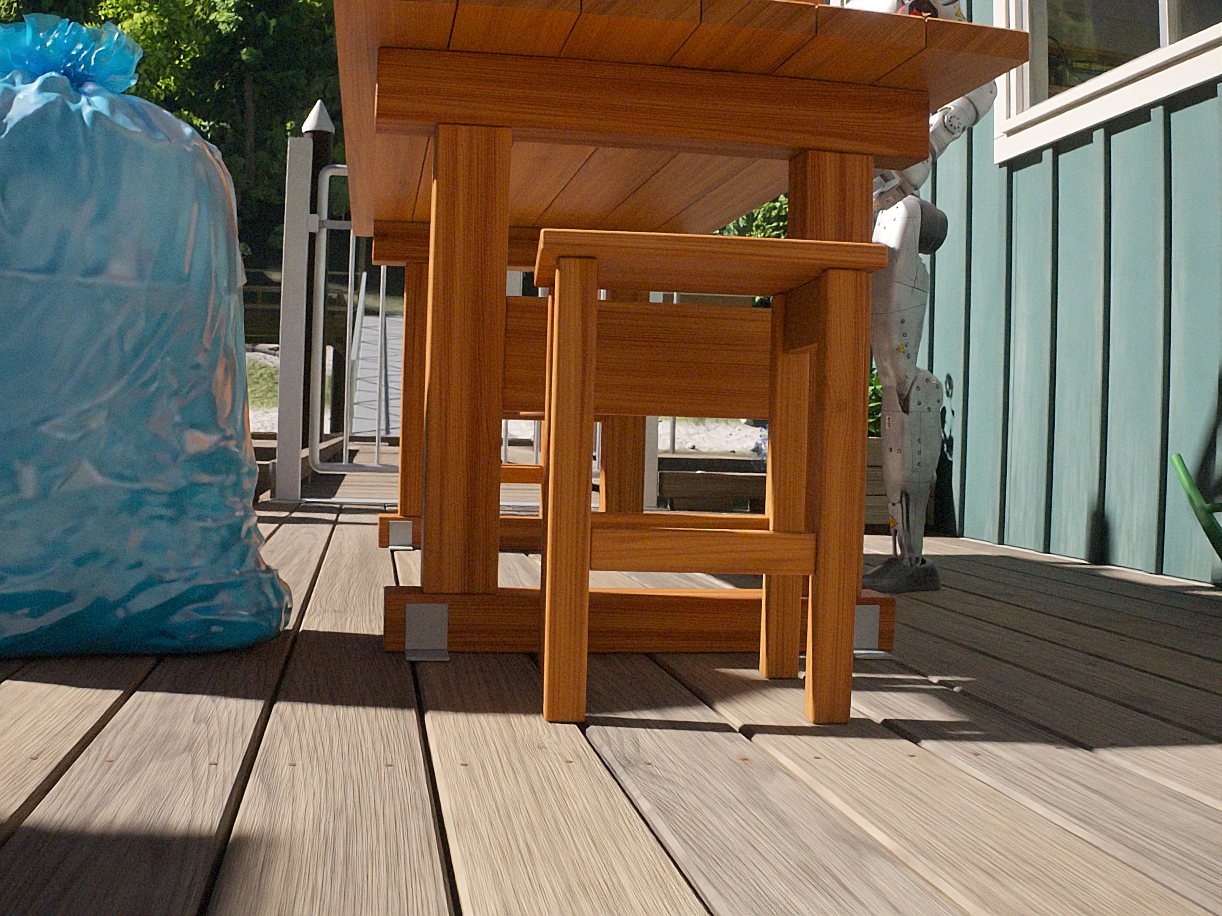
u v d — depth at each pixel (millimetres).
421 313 2889
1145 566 2756
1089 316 3044
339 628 1721
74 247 1319
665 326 1619
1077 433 3094
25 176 1300
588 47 1519
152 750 1034
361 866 783
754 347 1640
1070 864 812
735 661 1567
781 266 1223
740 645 1624
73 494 1349
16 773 938
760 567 1223
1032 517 3307
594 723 1210
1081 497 3069
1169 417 2710
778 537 1224
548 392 1426
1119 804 951
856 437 1218
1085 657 1636
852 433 1218
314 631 1687
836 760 1088
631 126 1578
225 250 1477
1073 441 3112
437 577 1560
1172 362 2701
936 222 2314
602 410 1609
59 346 1326
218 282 1457
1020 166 3388
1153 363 2741
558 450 1198
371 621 1794
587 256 1198
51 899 688
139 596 1400
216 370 1455
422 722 1286
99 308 1339
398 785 971
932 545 3407
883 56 1505
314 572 2373
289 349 4412
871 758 1097
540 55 1557
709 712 1272
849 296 1214
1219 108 2489
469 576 1566
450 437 1557
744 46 1493
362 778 986
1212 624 1961
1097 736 1182
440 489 1557
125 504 1379
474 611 1564
